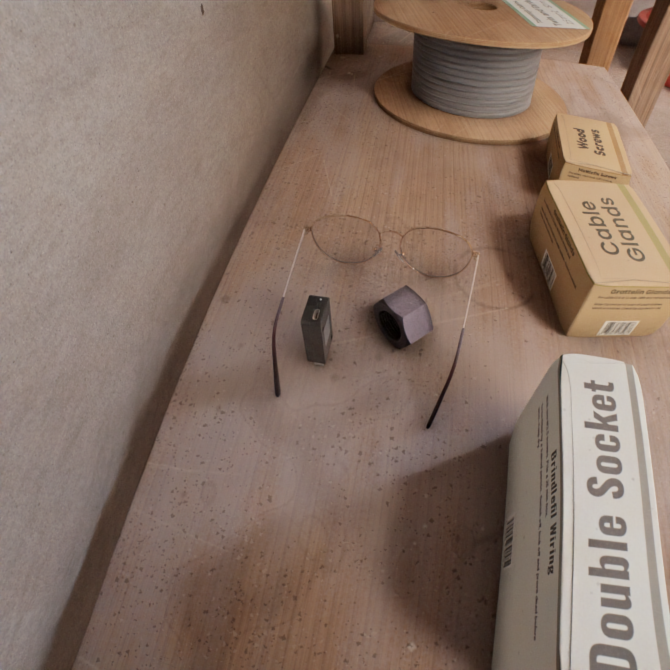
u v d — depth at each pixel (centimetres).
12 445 19.3
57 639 22.6
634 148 47.8
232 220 44.2
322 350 29.2
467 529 24.3
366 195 43.0
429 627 21.2
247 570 23.5
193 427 29.1
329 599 22.4
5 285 18.2
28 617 20.4
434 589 22.4
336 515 25.3
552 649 13.6
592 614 13.6
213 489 26.5
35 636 20.9
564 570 14.7
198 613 22.1
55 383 22.3
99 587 26.7
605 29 67.7
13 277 18.6
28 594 20.4
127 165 26.2
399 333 32.0
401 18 43.2
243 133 43.8
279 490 26.4
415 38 49.8
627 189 33.2
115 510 28.5
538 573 16.8
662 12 52.4
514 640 17.4
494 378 30.2
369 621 21.6
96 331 25.5
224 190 41.4
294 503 25.9
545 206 34.2
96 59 21.5
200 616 22.0
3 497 18.7
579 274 29.0
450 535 24.2
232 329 33.9
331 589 22.8
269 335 33.4
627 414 18.2
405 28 42.3
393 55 65.6
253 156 47.5
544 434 20.3
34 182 19.0
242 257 38.6
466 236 38.9
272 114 51.5
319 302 28.1
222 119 38.5
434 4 46.7
